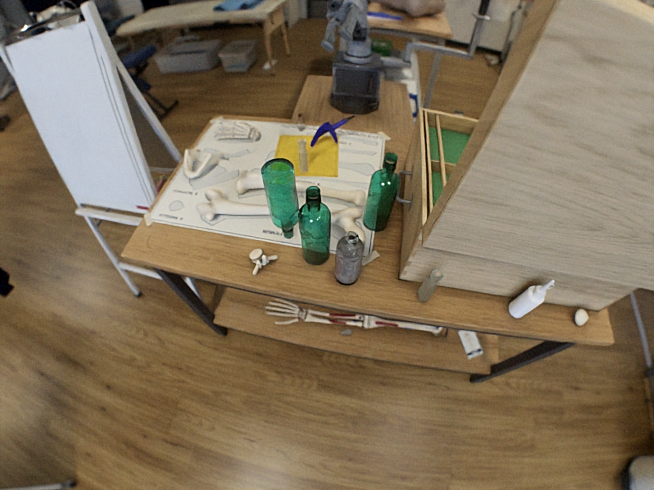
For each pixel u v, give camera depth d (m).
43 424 1.076
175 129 2.371
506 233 0.379
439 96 2.638
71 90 0.638
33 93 0.656
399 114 1.227
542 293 0.521
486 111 0.249
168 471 1.032
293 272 0.682
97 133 0.736
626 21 0.112
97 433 1.091
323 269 0.686
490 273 0.568
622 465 0.919
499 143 0.244
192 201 0.808
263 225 0.756
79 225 1.797
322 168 0.867
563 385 1.190
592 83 0.159
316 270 0.685
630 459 0.920
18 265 1.610
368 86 1.131
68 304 1.461
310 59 3.097
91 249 1.681
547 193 0.283
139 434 1.111
